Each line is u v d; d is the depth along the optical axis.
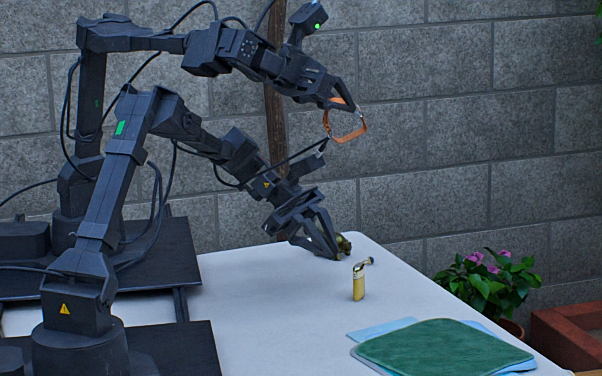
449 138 3.067
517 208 3.193
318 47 2.880
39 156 2.731
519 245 3.227
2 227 2.007
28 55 2.663
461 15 2.982
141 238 2.066
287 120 2.909
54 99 2.707
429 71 2.995
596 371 2.165
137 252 1.991
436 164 3.075
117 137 1.542
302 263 2.016
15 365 1.439
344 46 2.902
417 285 1.895
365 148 2.996
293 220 1.827
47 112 2.709
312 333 1.711
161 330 1.672
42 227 2.000
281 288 1.898
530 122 3.132
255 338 1.699
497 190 3.157
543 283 3.291
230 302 1.843
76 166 1.928
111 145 1.536
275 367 1.598
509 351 1.609
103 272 1.449
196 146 1.735
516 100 3.100
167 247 2.040
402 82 2.979
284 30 2.843
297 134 2.925
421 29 2.957
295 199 1.850
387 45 2.938
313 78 1.623
